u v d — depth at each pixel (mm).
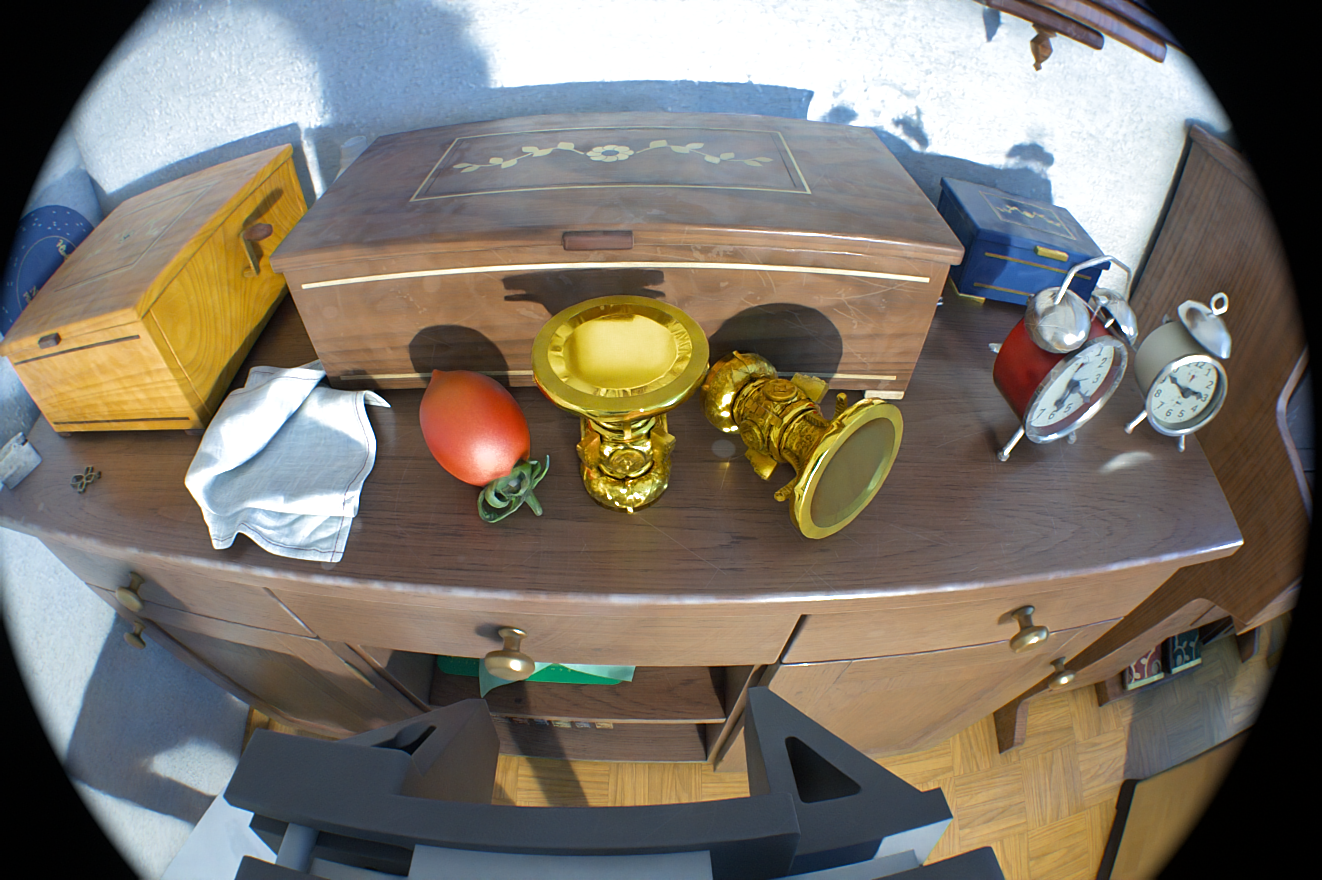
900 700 556
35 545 431
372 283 322
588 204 309
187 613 447
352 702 633
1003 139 502
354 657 506
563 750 876
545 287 329
